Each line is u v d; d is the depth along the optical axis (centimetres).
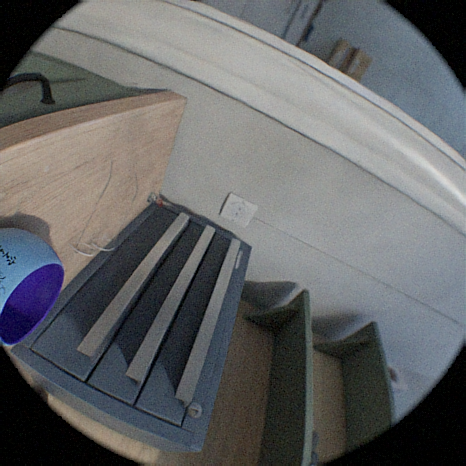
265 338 72.8
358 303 74.2
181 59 45.0
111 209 40.2
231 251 54.0
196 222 62.0
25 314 20.7
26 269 16.0
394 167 47.3
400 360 87.1
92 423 39.2
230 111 51.6
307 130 47.5
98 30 44.3
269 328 75.1
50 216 25.1
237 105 50.6
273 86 45.6
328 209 59.0
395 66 186.9
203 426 29.0
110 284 39.6
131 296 36.2
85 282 37.9
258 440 49.3
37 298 22.0
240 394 56.8
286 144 52.8
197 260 47.7
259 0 164.7
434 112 197.2
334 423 58.5
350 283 70.3
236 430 49.6
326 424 57.6
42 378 26.8
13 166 17.2
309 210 60.4
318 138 48.0
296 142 52.1
